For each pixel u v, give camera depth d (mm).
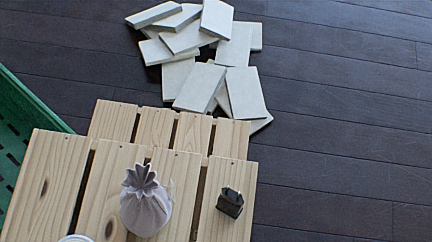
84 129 1633
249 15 1906
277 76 1784
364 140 1689
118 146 844
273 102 1733
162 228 784
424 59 1873
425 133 1721
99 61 1760
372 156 1663
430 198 1605
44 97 1677
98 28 1828
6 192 1495
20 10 1845
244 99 1666
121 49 1791
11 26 1807
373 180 1622
